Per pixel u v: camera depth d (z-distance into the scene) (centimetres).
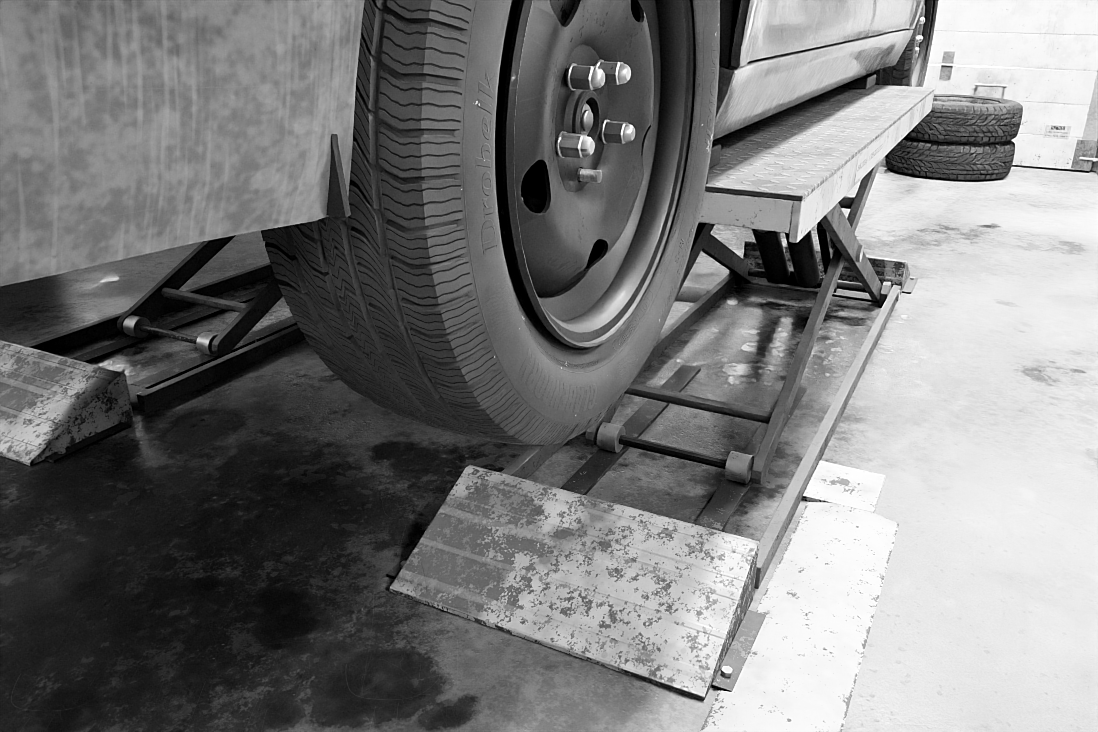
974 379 216.7
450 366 66.0
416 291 61.5
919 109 224.7
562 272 82.9
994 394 208.6
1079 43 458.4
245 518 156.1
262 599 135.4
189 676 120.1
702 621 124.1
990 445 184.8
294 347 231.0
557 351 80.1
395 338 65.4
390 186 58.0
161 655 123.8
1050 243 338.2
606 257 96.2
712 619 124.0
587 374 84.6
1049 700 117.8
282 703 115.7
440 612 133.0
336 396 203.4
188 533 151.6
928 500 164.3
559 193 78.4
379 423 191.0
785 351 232.3
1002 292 281.1
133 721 112.6
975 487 168.8
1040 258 318.5
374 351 67.9
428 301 61.8
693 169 102.2
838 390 200.0
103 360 221.5
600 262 95.5
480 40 57.2
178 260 303.8
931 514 159.8
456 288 61.7
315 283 65.3
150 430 186.7
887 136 178.1
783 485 168.7
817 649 124.8
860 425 192.7
